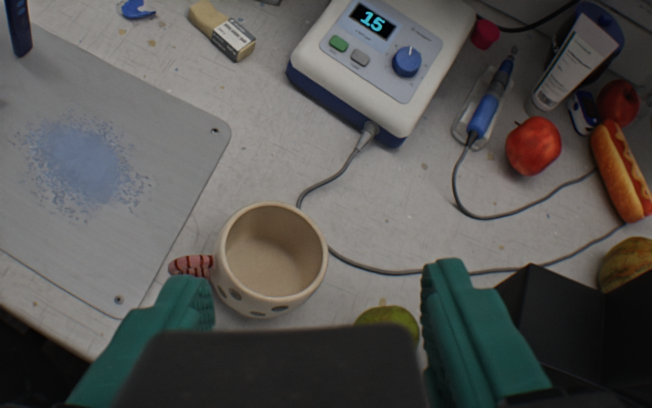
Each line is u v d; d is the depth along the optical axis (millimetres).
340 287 500
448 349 96
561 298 404
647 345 331
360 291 501
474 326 101
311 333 57
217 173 556
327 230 539
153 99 593
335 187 573
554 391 72
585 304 403
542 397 71
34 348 649
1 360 608
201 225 515
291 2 739
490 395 77
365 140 587
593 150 658
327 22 632
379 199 574
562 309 397
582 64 616
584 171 655
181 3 696
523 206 601
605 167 628
